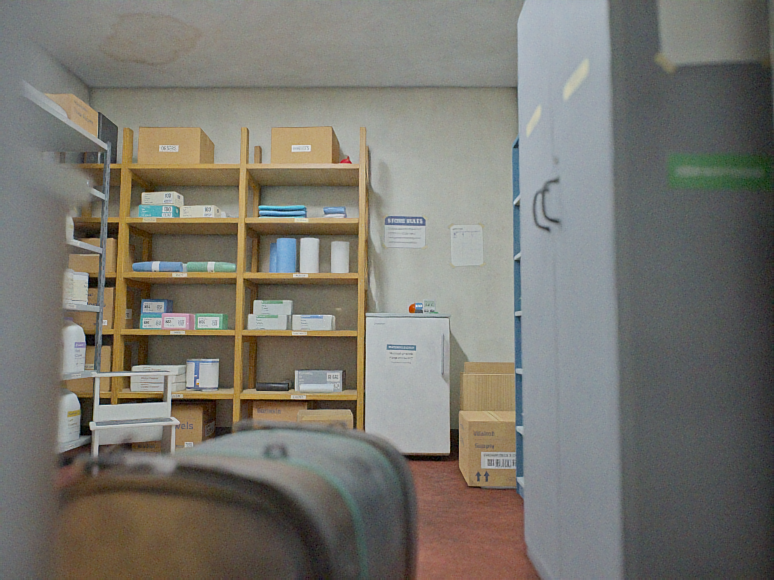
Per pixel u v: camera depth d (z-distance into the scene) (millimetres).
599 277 1165
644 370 1072
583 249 1265
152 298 3834
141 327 3609
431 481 2749
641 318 1080
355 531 925
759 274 1082
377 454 1187
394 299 3799
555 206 1488
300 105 3923
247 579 791
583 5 1273
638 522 1050
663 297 1083
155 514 845
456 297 3792
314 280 3559
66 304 716
